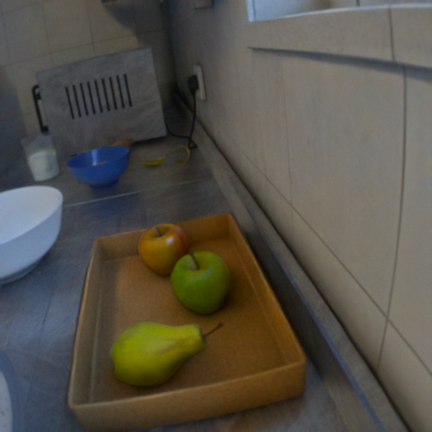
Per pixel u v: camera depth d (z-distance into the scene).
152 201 0.755
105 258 0.558
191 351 0.322
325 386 0.316
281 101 0.389
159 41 1.634
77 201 0.814
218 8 0.575
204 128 1.068
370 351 0.283
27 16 1.472
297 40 0.292
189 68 1.139
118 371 0.324
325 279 0.364
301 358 0.301
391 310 0.243
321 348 0.314
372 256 0.260
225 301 0.426
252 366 0.352
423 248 0.196
